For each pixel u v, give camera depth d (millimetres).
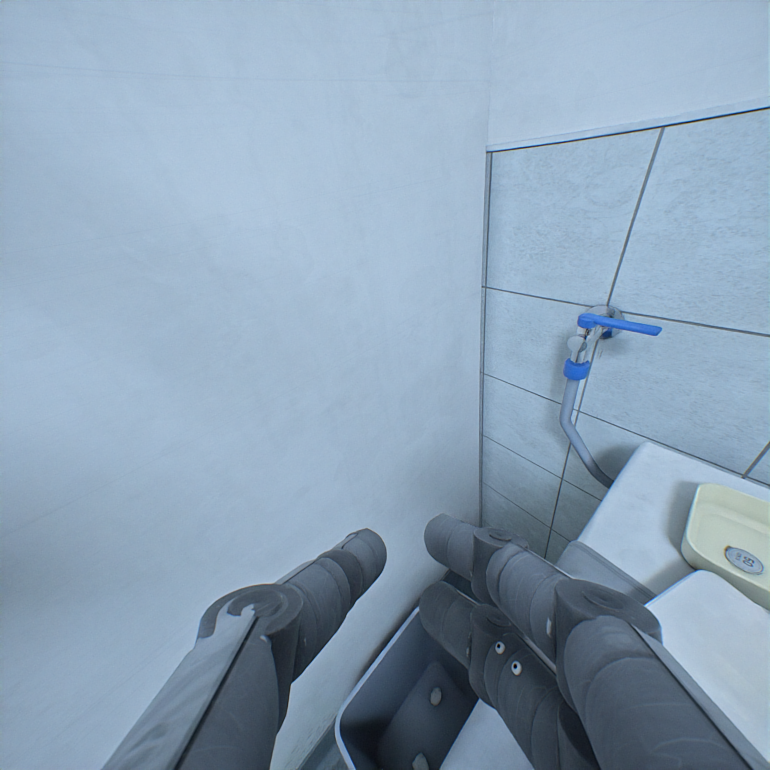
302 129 320
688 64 337
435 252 497
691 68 336
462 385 701
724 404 442
